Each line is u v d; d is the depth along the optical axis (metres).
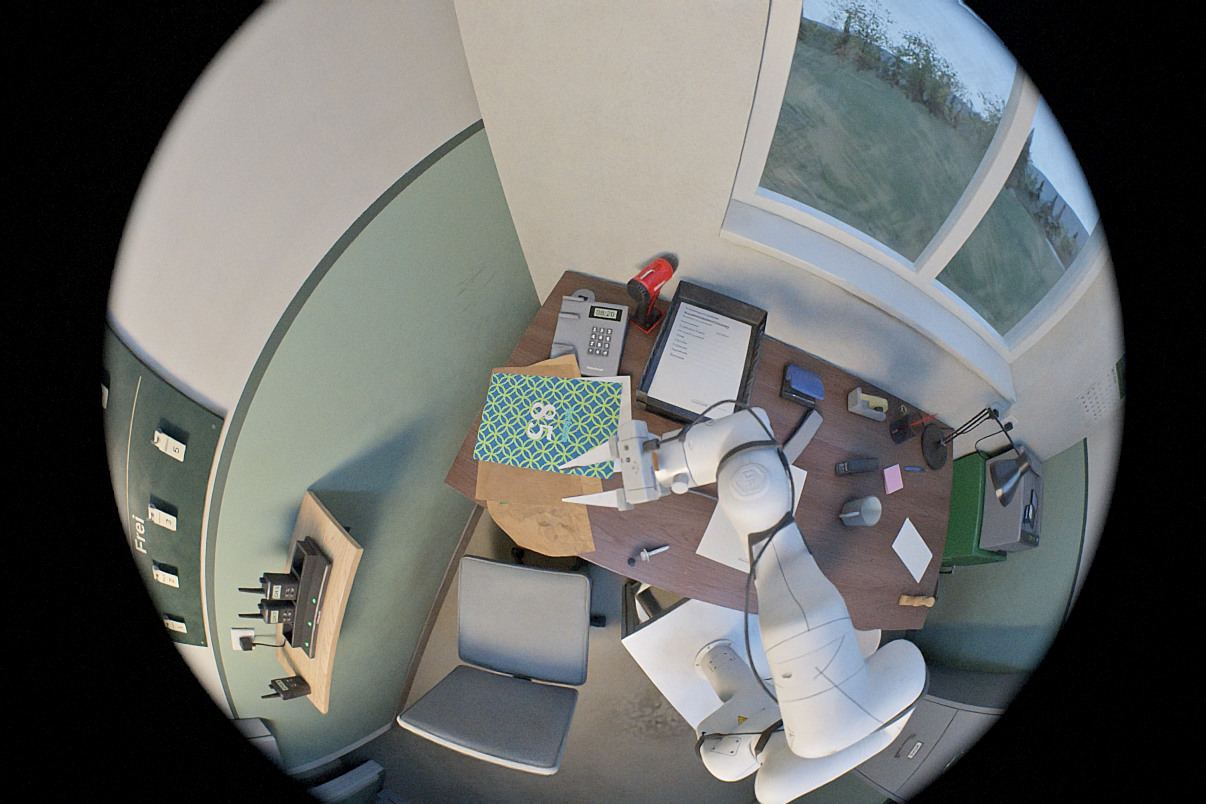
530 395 0.837
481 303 0.943
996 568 0.499
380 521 0.733
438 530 1.069
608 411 0.816
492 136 0.636
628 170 0.628
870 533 0.634
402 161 0.459
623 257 0.897
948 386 0.640
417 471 0.874
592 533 0.693
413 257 0.616
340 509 0.571
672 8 0.264
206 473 0.187
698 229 0.703
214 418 0.214
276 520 0.366
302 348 0.407
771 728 0.210
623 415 0.811
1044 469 0.389
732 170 0.529
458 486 0.740
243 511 0.276
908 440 0.734
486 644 0.772
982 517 0.578
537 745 0.388
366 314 0.545
